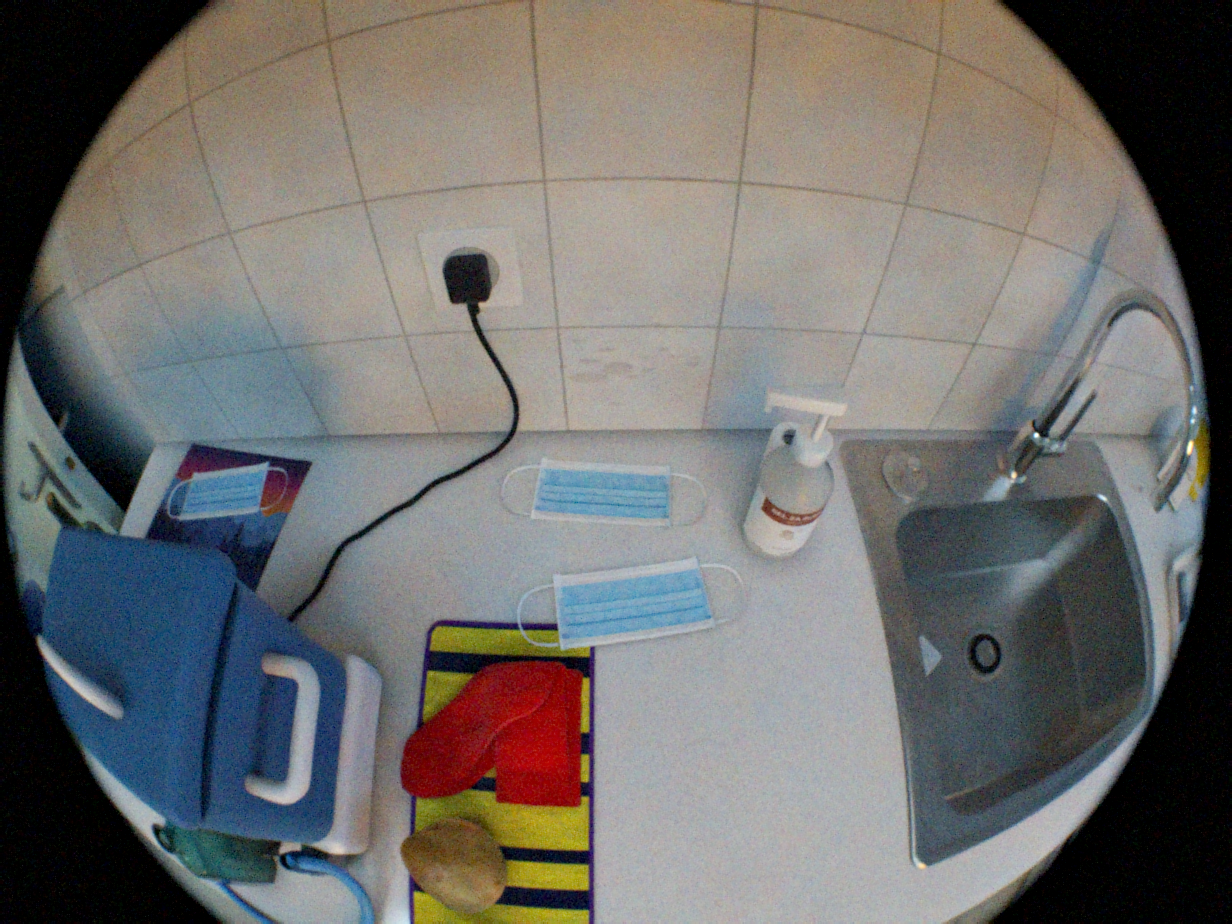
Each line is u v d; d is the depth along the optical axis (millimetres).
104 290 394
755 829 361
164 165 304
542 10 267
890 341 500
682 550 525
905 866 315
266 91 282
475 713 405
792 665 450
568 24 277
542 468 585
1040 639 587
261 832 217
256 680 251
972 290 437
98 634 192
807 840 349
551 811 375
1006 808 323
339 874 286
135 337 461
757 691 437
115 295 405
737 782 388
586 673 450
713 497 561
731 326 495
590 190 386
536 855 350
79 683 139
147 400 550
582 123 341
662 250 431
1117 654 451
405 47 279
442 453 602
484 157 360
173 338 472
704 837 360
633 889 333
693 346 516
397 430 613
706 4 261
